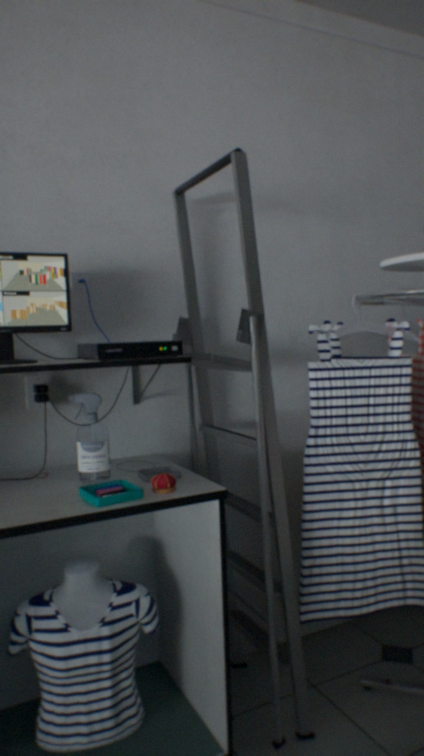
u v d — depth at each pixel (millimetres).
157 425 1961
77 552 1845
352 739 1704
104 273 1850
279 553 1625
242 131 2052
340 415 1738
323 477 1745
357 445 1748
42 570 1797
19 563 1764
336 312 2287
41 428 1784
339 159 2255
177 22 1918
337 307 2288
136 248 1894
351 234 2301
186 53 1939
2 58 1678
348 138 2269
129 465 1786
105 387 1871
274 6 2085
